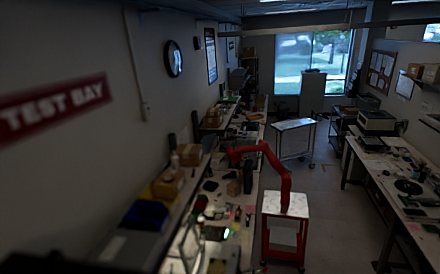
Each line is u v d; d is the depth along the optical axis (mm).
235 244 1747
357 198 3429
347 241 2754
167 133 1950
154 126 1731
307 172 4134
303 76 5970
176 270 1580
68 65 993
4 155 763
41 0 872
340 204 3336
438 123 2253
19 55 801
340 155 4607
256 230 2996
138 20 1496
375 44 4136
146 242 1076
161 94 1828
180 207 1401
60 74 956
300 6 4067
